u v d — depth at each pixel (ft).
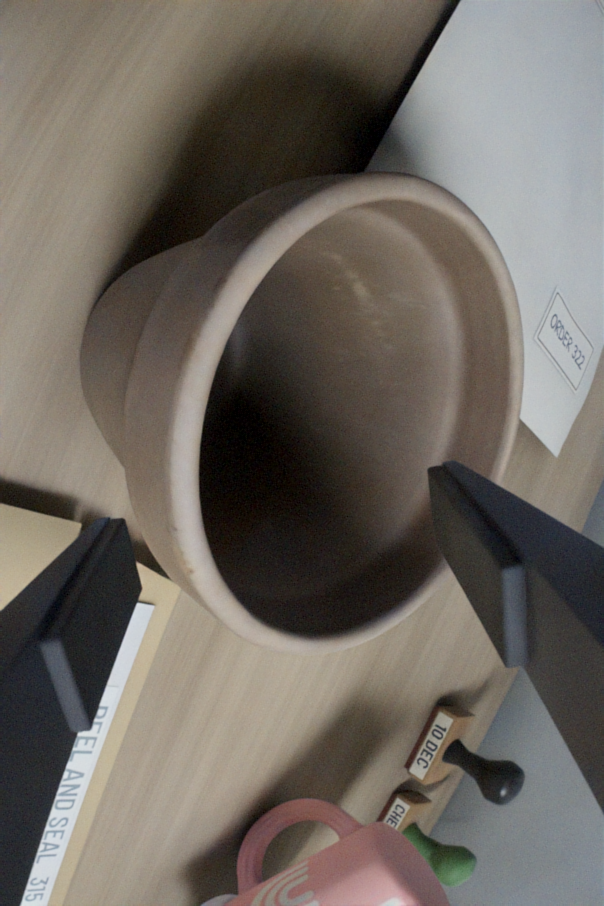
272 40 0.729
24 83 0.575
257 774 1.112
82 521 0.772
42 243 0.647
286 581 0.633
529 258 1.065
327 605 0.624
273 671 1.056
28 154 0.605
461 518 0.239
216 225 0.474
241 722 1.045
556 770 1.560
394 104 0.877
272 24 0.721
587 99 1.052
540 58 0.939
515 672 1.650
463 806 1.683
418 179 0.493
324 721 1.184
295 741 1.149
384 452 0.727
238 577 0.589
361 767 1.317
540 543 0.197
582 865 1.429
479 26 0.848
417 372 0.701
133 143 0.672
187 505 0.443
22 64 0.566
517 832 1.567
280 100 0.765
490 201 0.957
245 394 0.817
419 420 0.711
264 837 1.124
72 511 0.760
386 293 0.667
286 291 0.739
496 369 0.651
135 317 0.560
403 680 1.308
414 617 1.262
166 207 0.721
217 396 0.814
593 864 1.413
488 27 0.857
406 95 0.885
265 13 0.710
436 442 0.705
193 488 0.442
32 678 0.185
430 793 1.572
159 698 0.922
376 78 0.843
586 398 1.466
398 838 1.031
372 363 0.729
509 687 1.657
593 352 1.282
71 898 0.922
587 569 0.175
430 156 0.858
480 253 0.570
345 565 0.671
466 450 0.688
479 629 1.445
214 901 1.021
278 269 0.707
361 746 1.290
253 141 0.762
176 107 0.687
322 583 0.650
